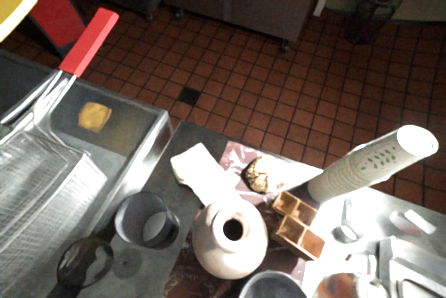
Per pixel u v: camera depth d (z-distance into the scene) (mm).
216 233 420
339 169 572
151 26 2345
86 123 813
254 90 2039
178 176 715
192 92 2019
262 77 2101
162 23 2367
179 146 785
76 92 866
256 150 782
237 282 620
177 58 2177
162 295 608
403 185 1701
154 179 735
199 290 611
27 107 839
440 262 606
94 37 570
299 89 2050
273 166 718
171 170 749
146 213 649
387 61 2195
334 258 651
